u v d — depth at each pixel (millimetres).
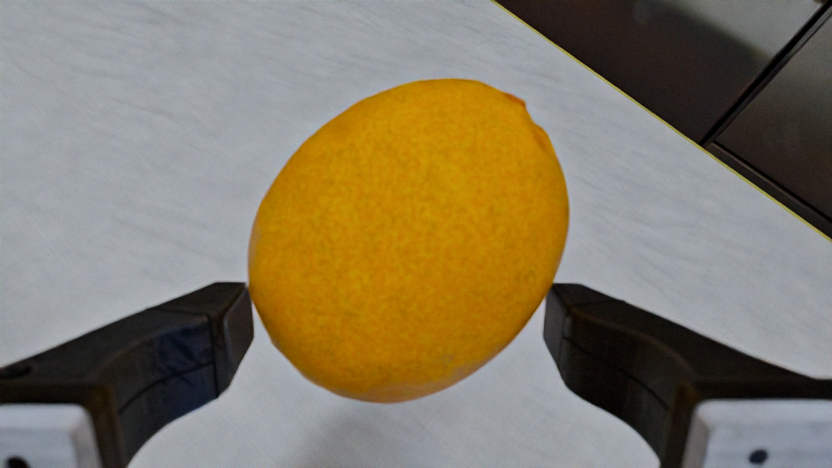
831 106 629
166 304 122
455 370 121
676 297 510
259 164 519
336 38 637
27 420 64
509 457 406
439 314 108
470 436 410
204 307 120
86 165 488
